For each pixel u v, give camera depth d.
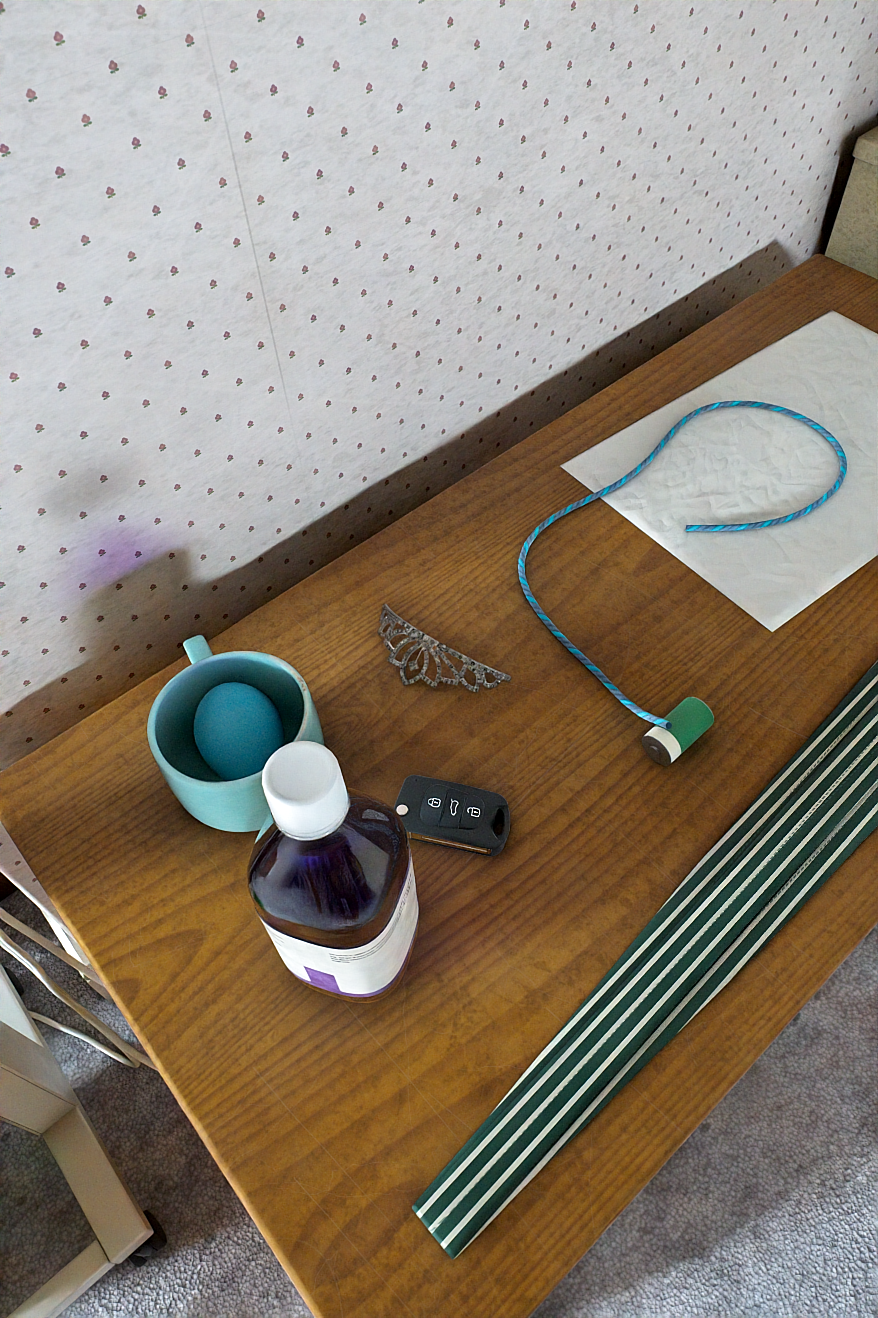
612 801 0.622
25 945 1.113
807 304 0.958
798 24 0.853
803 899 0.574
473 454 0.920
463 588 0.742
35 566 0.647
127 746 0.664
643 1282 0.886
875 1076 0.987
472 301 0.784
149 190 0.540
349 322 0.705
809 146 0.992
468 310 0.787
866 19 0.921
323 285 0.667
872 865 0.587
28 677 0.704
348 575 0.755
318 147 0.597
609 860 0.596
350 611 0.732
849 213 1.073
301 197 0.611
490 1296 0.459
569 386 0.961
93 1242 0.852
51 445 0.598
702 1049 0.525
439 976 0.556
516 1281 0.463
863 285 0.975
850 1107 0.970
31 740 0.747
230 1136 0.508
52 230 0.517
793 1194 0.925
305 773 0.398
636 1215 0.920
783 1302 0.872
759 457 0.820
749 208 0.987
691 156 0.865
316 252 0.646
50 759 0.660
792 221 1.065
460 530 0.781
